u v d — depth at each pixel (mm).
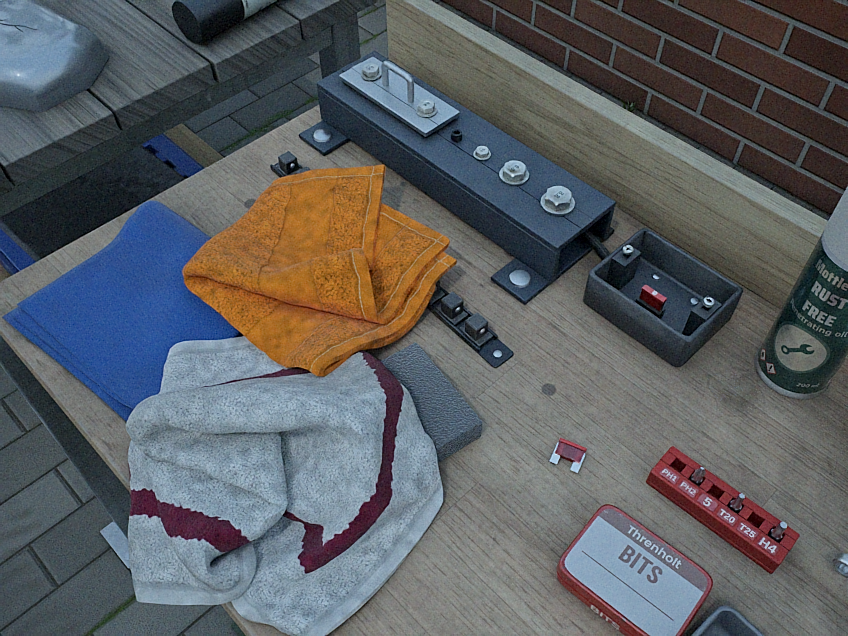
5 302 628
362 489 471
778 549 488
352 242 632
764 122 1820
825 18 1596
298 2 959
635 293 625
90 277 634
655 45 1917
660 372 586
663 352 586
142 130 899
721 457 543
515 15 2194
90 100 845
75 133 817
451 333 608
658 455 544
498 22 2256
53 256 657
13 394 1550
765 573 495
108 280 633
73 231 1338
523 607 482
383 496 480
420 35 753
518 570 496
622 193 674
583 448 542
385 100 695
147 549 503
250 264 600
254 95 2115
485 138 677
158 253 643
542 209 625
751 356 594
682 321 608
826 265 488
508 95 710
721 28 1769
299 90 2128
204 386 556
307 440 522
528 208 626
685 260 613
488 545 506
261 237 639
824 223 565
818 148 1760
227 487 500
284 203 666
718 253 634
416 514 512
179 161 1445
